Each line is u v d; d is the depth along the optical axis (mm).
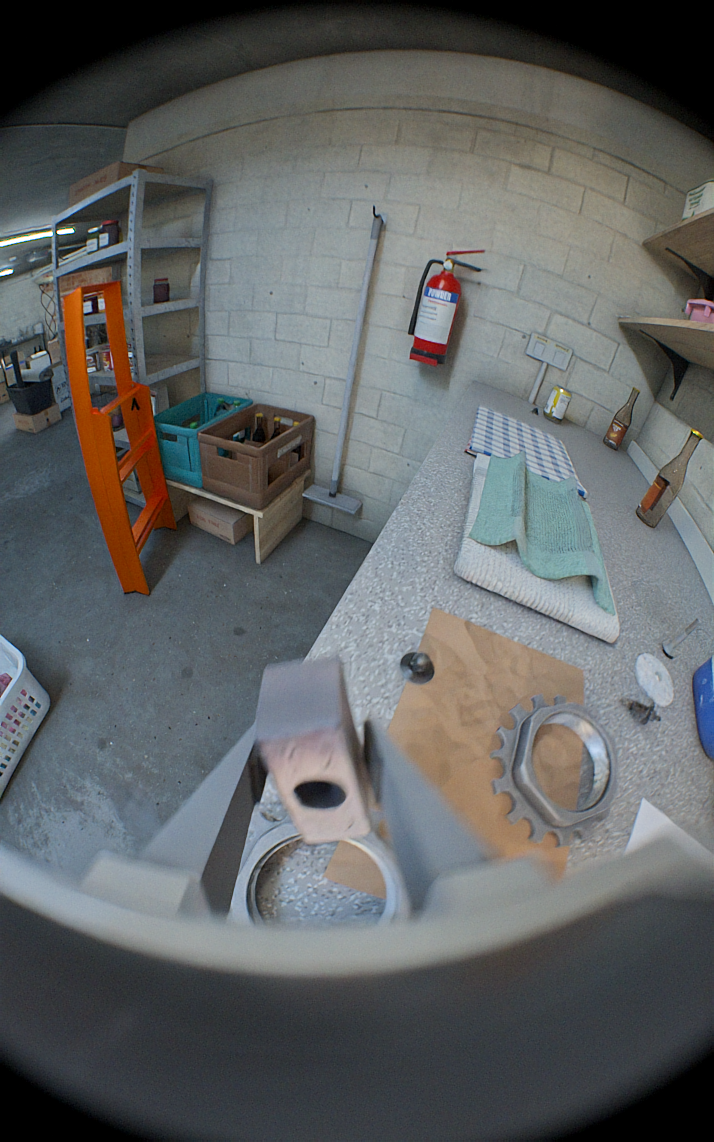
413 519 405
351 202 709
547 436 720
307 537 1717
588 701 269
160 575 1427
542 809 188
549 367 906
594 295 662
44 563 1351
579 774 221
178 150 548
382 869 164
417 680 263
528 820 194
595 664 299
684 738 244
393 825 73
